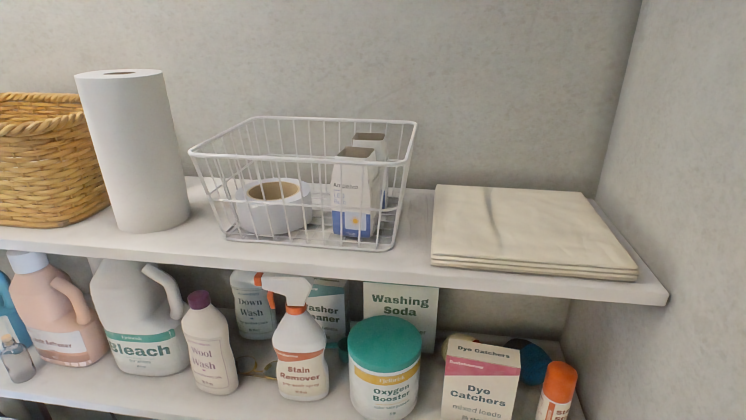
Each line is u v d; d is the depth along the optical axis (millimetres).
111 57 795
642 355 568
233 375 777
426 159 789
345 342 881
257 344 905
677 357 489
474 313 920
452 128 758
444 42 700
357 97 759
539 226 618
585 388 760
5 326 845
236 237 633
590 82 693
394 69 730
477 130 753
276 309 999
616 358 645
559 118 724
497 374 665
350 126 784
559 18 661
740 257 399
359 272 558
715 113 449
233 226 663
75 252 617
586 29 661
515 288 533
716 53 454
